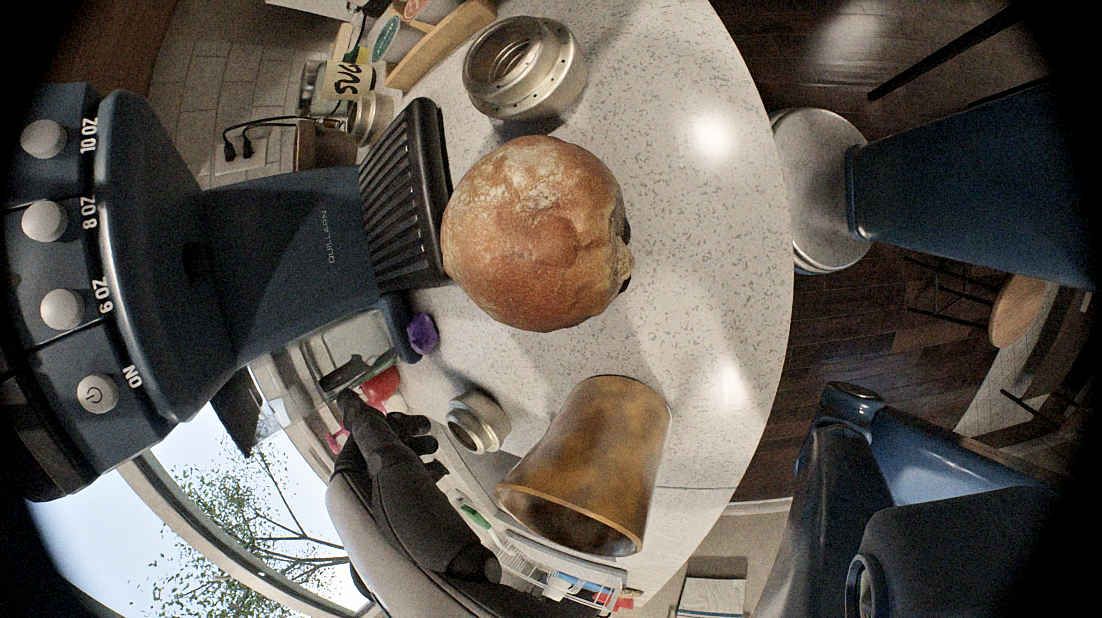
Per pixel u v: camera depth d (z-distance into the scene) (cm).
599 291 9.6
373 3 10.4
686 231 10.4
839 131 21.4
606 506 6.9
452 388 26.3
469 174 9.2
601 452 9.5
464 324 20.8
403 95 16.1
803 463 10.7
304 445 28.9
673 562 21.0
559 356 16.8
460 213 8.8
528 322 10.7
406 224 15.7
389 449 9.1
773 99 42.4
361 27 15.0
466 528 6.9
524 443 23.2
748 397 10.8
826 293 55.0
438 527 6.1
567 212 8.7
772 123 37.8
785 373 73.8
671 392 13.5
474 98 10.3
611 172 10.2
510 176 8.1
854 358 48.2
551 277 8.9
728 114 7.0
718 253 9.9
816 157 30.2
